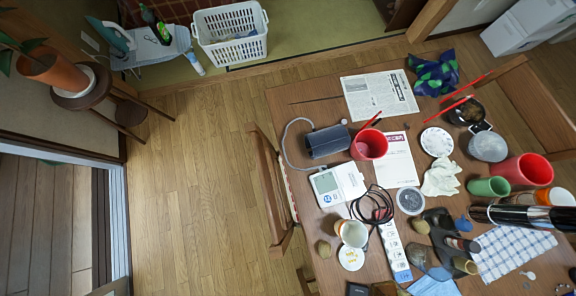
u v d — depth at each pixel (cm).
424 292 53.5
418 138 67.8
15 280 113.3
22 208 124.3
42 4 104.9
